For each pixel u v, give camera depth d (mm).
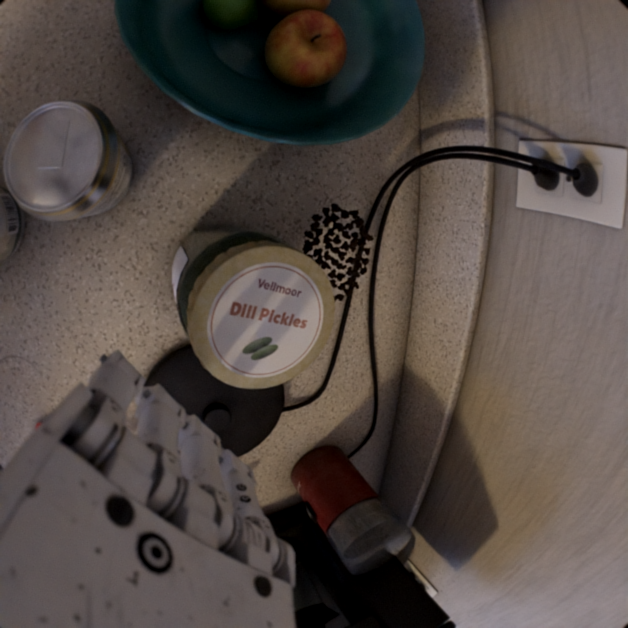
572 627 164
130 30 115
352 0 199
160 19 147
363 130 208
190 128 217
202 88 191
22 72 121
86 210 125
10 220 142
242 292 147
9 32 91
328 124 229
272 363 169
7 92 121
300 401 378
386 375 439
